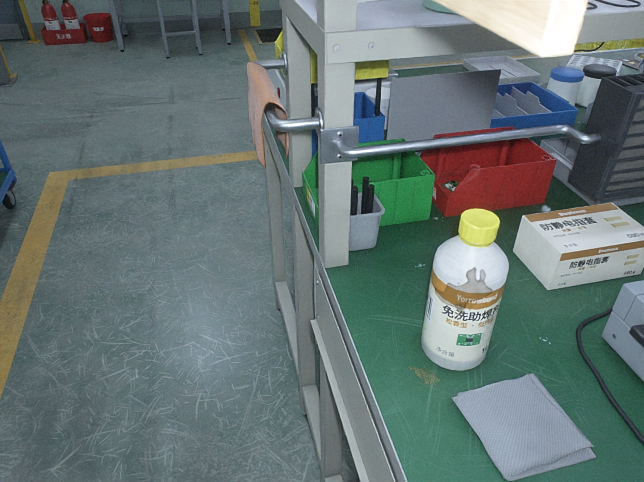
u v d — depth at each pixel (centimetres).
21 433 142.9
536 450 54.7
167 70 391.8
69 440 141.1
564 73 128.7
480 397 60.3
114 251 209.5
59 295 188.3
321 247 81.5
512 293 76.6
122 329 174.4
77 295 188.2
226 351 166.4
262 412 147.9
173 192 246.9
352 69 63.9
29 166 268.2
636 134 67.0
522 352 67.4
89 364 162.3
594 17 66.5
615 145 67.2
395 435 57.7
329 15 59.5
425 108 107.9
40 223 225.8
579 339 68.4
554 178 104.4
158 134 299.7
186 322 177.0
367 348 68.0
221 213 232.0
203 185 252.2
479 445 56.7
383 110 119.9
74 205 237.7
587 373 64.7
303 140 96.5
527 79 148.4
